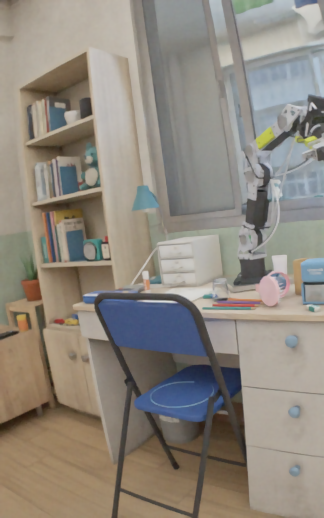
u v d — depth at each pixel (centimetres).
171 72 175.5
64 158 195.9
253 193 134.9
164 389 133.3
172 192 185.7
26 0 225.1
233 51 159.9
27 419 206.6
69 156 217.5
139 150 189.7
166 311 106.9
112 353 162.6
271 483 112.7
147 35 179.6
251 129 162.1
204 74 166.3
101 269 215.7
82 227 205.7
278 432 109.2
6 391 188.9
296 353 103.0
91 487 142.1
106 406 157.7
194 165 176.9
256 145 129.1
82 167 212.8
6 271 237.8
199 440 171.3
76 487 142.4
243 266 143.4
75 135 197.8
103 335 144.6
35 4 220.2
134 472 151.2
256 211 136.7
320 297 106.3
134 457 162.8
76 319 202.3
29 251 252.4
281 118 115.3
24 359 199.7
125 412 126.3
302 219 152.6
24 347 200.4
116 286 174.9
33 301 224.7
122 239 178.2
